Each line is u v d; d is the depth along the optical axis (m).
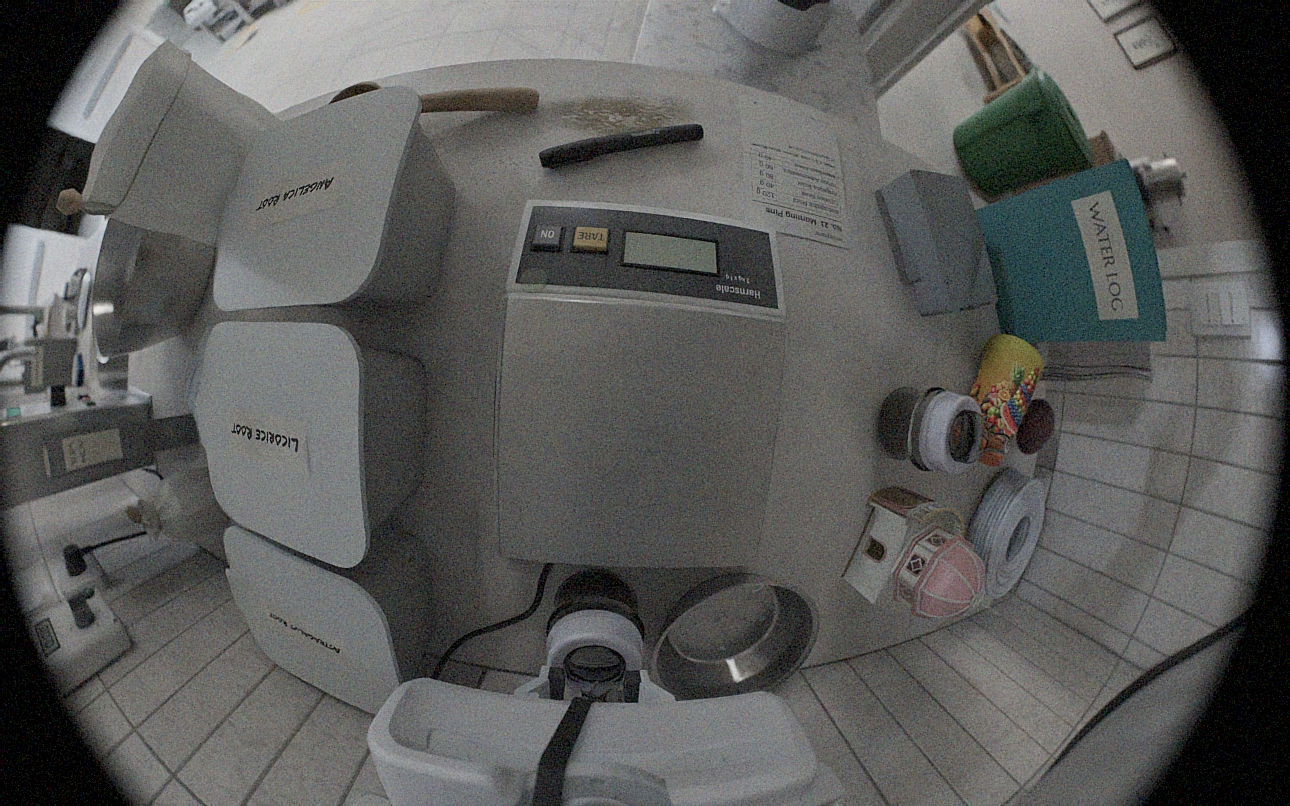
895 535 0.257
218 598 0.188
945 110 1.166
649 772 0.087
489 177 0.246
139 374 0.201
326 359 0.145
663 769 0.095
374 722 0.083
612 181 0.255
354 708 0.172
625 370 0.213
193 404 0.205
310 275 0.139
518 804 0.074
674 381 0.216
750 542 0.229
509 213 0.251
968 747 0.133
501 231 0.251
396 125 0.136
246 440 0.141
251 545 0.146
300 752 0.101
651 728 0.121
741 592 0.289
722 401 0.220
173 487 0.164
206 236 0.137
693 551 0.226
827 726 0.220
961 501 0.312
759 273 0.234
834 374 0.283
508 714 0.120
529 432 0.212
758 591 0.291
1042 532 0.335
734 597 0.289
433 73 0.228
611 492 0.219
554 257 0.220
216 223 0.131
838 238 0.272
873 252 0.277
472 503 0.267
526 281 0.215
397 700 0.103
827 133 0.263
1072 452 0.302
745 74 0.357
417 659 0.213
